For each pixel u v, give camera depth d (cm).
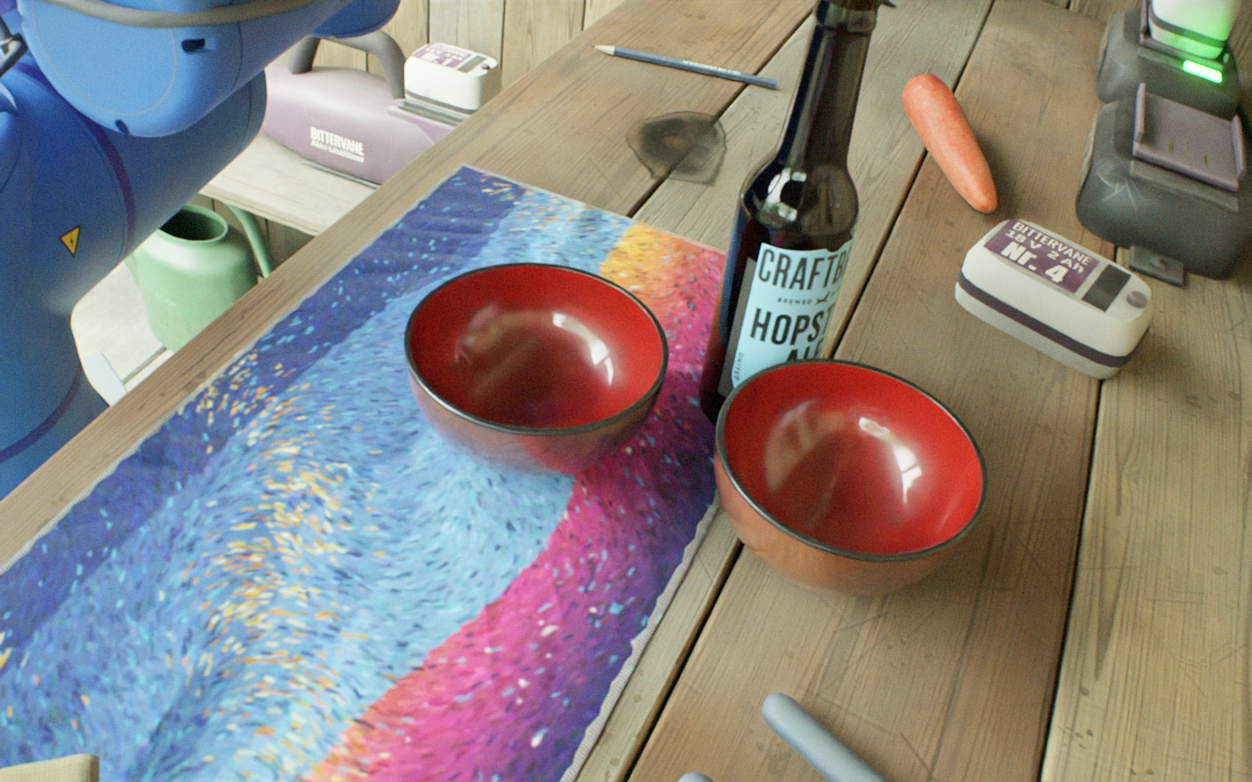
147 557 44.2
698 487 51.2
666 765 40.2
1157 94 89.1
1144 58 88.6
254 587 43.8
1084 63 99.1
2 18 54.9
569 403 52.7
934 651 45.6
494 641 43.3
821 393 50.8
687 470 52.0
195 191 70.1
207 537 45.4
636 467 51.7
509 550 47.0
